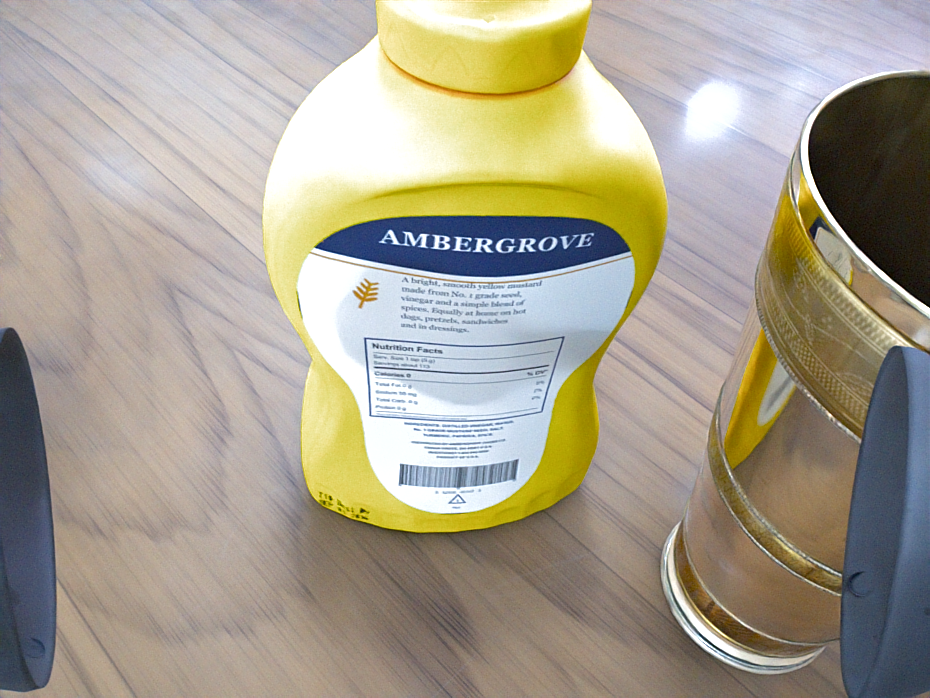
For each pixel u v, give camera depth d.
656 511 0.257
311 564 0.237
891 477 0.099
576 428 0.218
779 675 0.223
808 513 0.151
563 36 0.130
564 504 0.257
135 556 0.235
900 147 0.163
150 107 0.400
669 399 0.290
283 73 0.430
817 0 0.542
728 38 0.493
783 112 0.435
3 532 0.095
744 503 0.170
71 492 0.249
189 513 0.246
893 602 0.067
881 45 0.501
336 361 0.183
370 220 0.148
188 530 0.242
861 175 0.166
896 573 0.066
